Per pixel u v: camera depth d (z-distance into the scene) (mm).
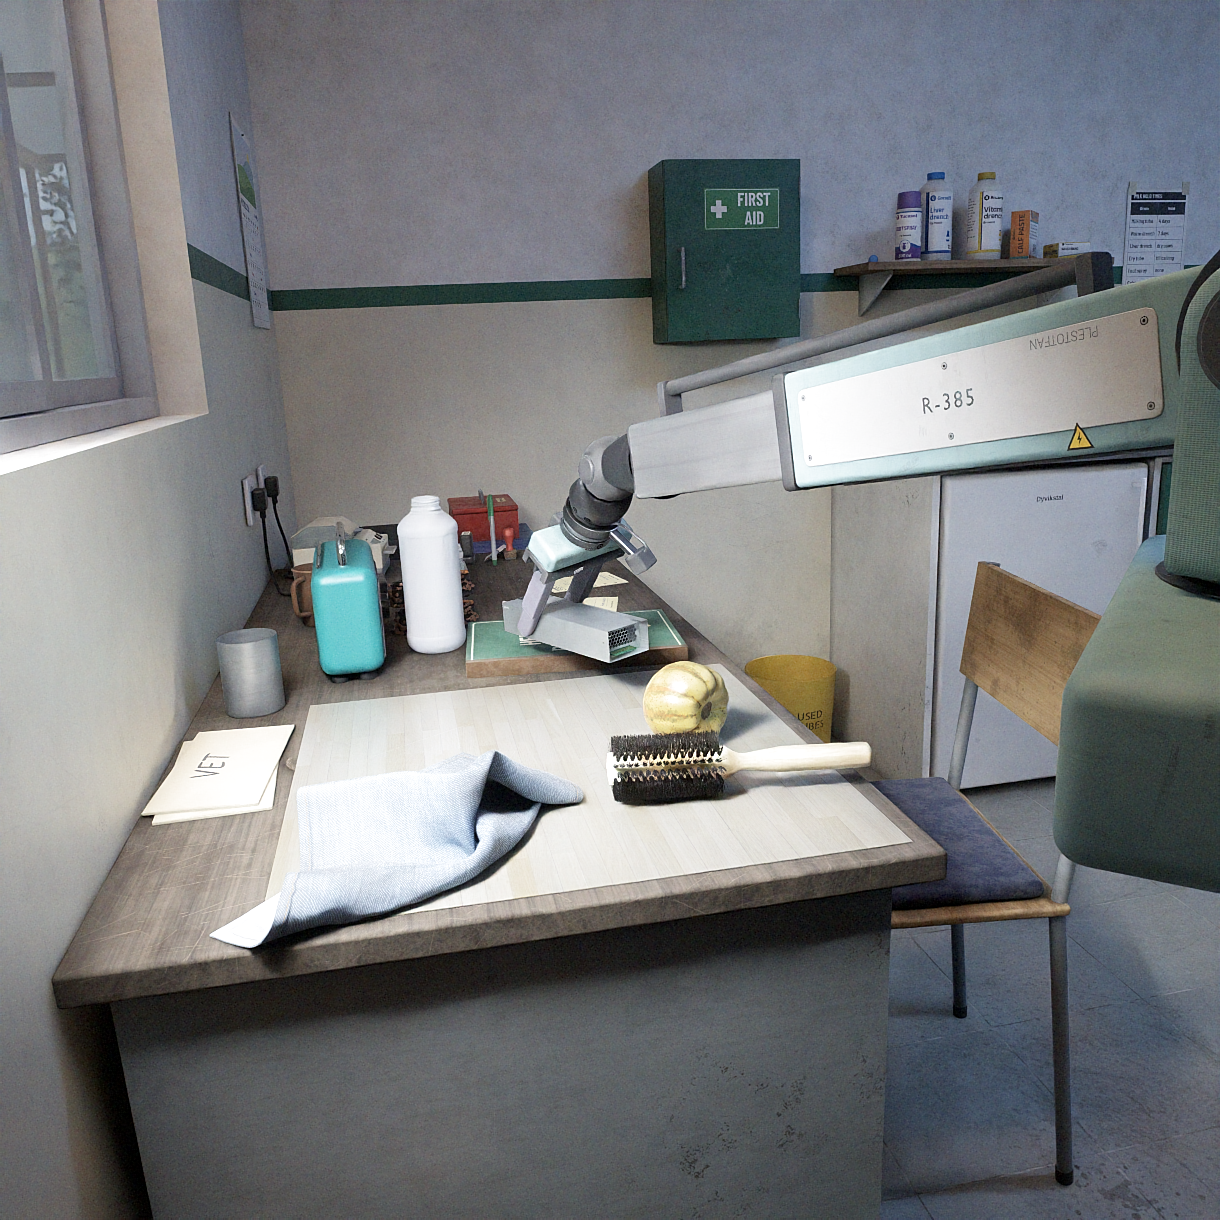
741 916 847
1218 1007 1782
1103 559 2528
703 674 1064
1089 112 2857
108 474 995
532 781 923
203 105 1748
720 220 2564
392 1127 828
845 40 2679
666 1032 859
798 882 827
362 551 1455
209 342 1618
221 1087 790
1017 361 629
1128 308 564
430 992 806
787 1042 887
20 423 962
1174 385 549
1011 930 2049
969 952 1983
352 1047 804
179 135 1508
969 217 2744
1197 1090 1588
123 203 1442
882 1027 904
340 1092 811
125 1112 864
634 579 1905
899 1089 1627
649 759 955
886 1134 1534
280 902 745
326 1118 814
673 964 845
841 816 918
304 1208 830
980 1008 1815
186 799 1001
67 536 858
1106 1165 1453
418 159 2542
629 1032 852
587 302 2706
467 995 813
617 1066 857
